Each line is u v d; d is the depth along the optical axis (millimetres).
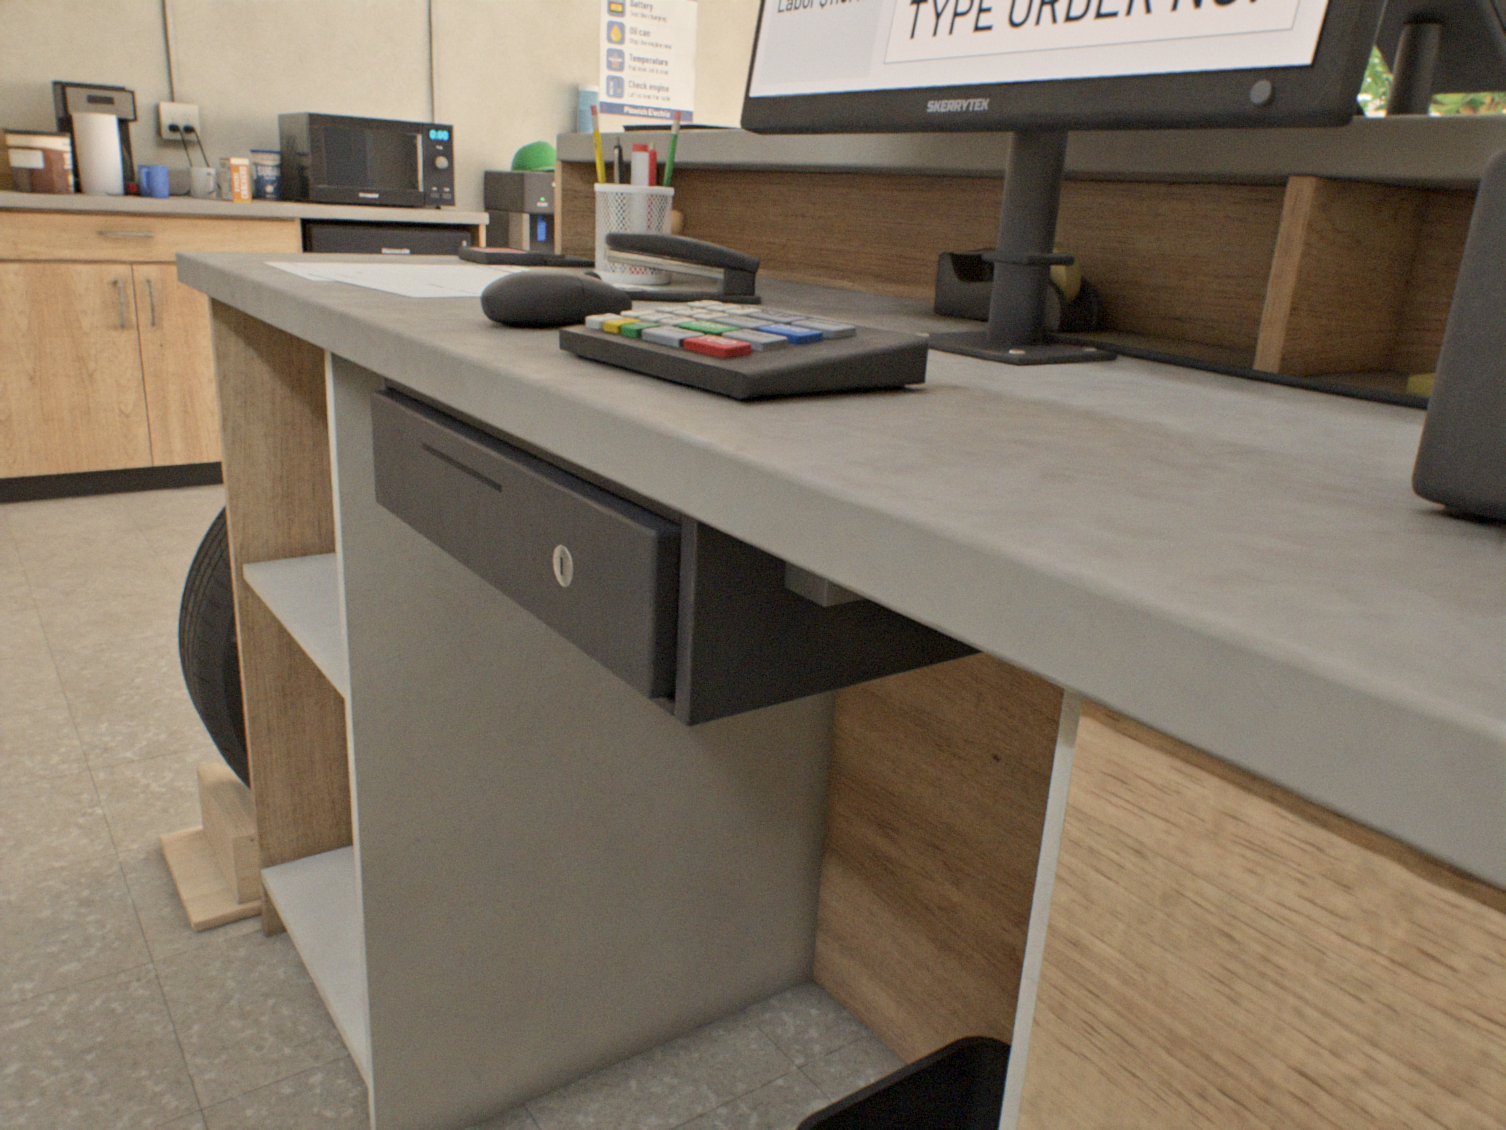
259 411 1380
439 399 688
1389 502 420
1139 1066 333
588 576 553
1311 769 266
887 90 773
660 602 508
